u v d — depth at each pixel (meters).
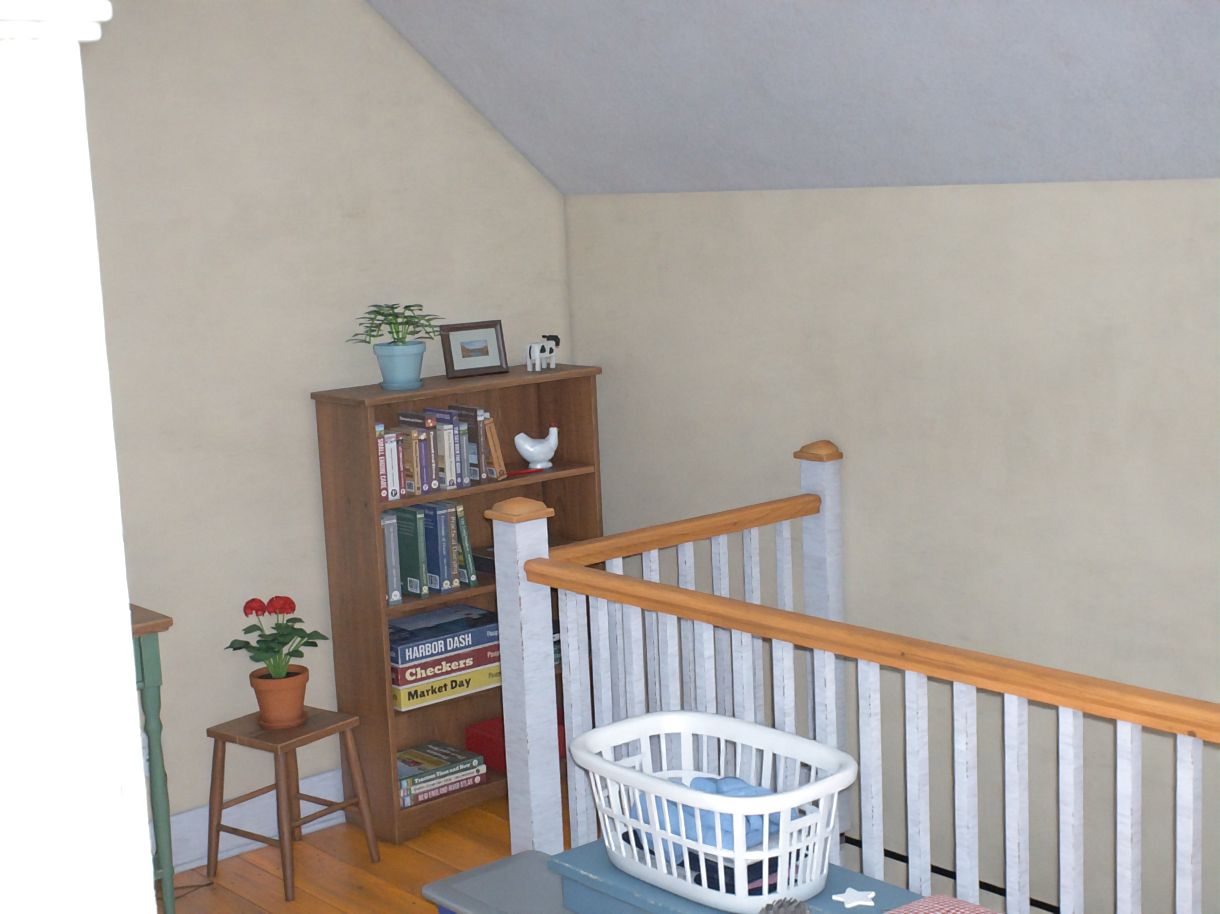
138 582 4.728
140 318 4.663
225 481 4.862
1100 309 4.098
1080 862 3.090
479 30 4.831
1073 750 3.047
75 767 1.422
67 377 1.388
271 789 4.928
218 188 4.769
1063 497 4.246
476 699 5.420
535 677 4.191
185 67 4.678
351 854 4.923
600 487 5.317
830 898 3.332
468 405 5.302
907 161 4.373
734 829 3.218
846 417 4.737
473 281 5.316
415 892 4.643
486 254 5.337
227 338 4.826
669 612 3.781
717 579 4.591
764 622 3.554
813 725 4.908
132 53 4.583
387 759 4.950
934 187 4.412
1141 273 4.004
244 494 4.902
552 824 4.265
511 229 5.387
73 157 1.375
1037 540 4.321
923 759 3.325
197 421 4.793
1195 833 2.896
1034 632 4.365
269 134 4.849
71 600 1.407
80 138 1.377
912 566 4.633
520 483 5.133
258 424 4.909
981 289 4.346
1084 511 4.207
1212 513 3.951
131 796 1.455
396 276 5.146
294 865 4.862
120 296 4.623
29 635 1.388
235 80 4.771
